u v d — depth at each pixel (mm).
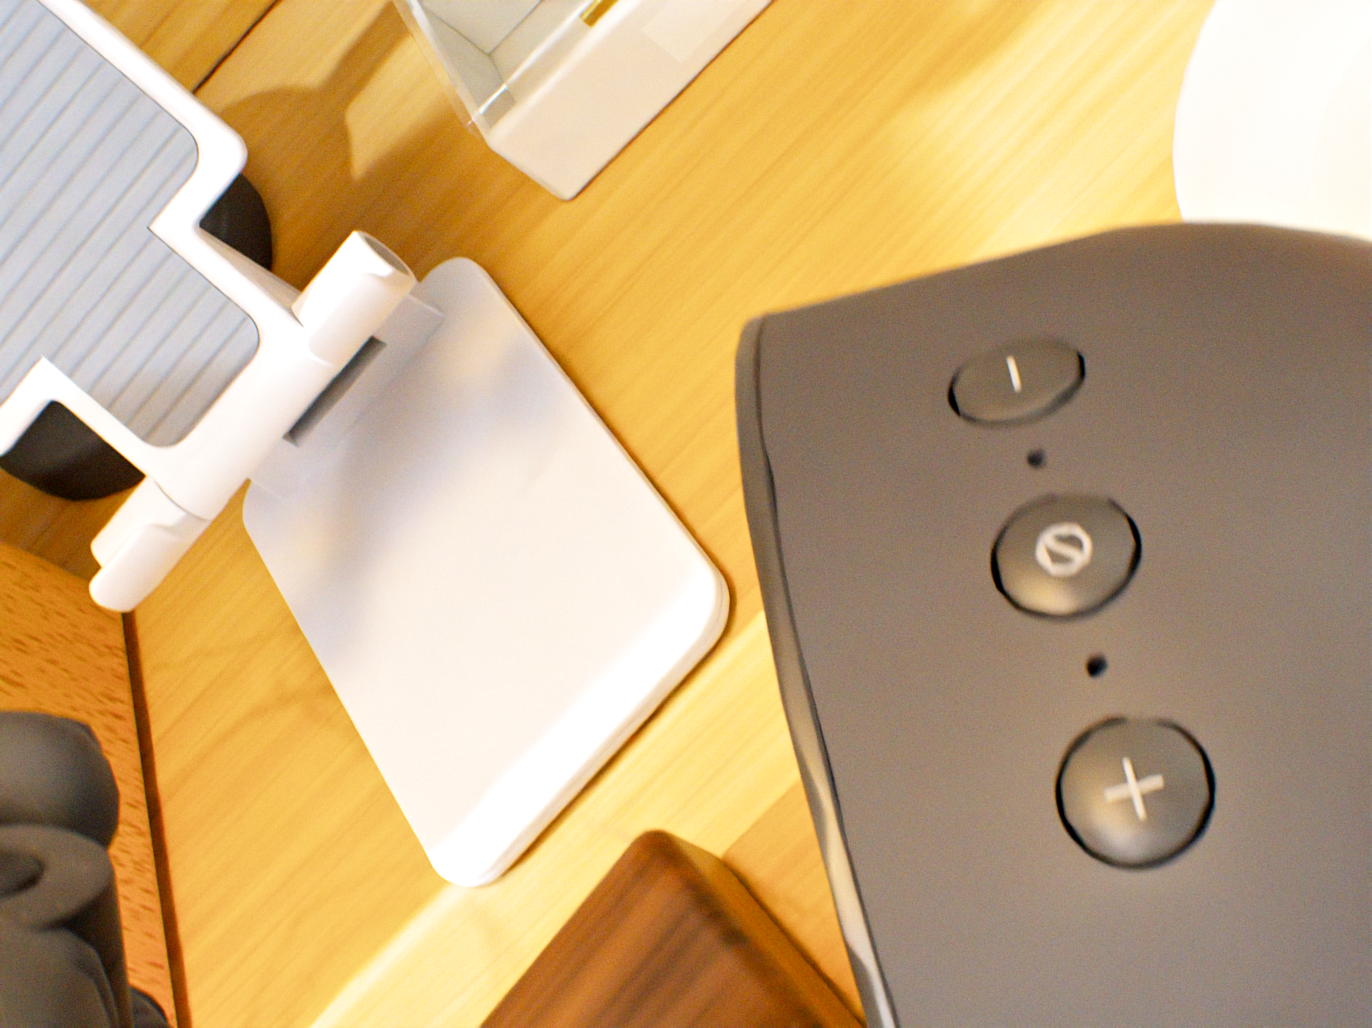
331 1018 404
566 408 419
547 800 385
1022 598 163
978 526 167
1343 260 186
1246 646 158
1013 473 169
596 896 354
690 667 383
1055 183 379
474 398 435
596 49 430
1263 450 166
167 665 470
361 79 509
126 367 392
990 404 174
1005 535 166
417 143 488
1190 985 153
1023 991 155
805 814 360
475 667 407
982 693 161
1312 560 160
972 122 396
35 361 392
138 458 395
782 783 365
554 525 409
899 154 403
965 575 165
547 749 389
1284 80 344
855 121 413
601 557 399
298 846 426
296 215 504
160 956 428
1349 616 158
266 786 438
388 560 432
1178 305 179
